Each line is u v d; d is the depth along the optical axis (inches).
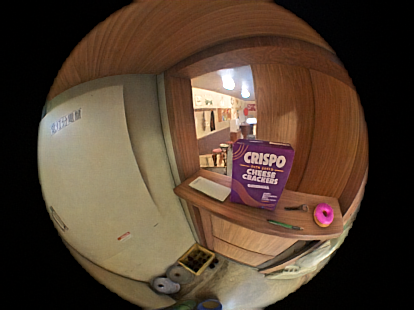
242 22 2.92
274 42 3.97
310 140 28.00
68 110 3.18
